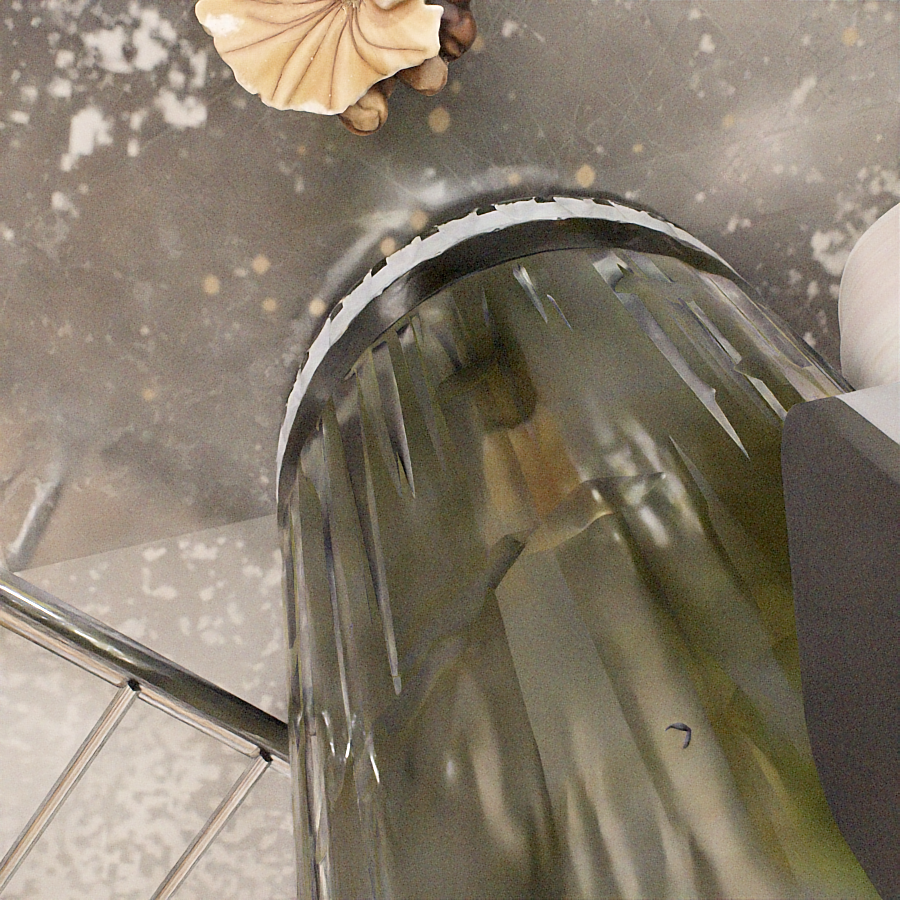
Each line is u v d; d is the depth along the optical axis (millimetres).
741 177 188
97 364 185
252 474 195
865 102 186
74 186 175
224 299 184
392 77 164
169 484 194
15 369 184
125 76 171
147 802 212
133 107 172
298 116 176
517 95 179
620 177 185
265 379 190
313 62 159
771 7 179
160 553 196
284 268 184
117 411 188
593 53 178
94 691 206
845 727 64
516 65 177
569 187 185
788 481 65
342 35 158
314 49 158
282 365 189
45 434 188
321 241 183
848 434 56
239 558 200
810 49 182
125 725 206
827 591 62
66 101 171
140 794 214
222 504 196
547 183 184
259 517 198
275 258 183
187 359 187
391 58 157
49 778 211
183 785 212
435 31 156
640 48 178
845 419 58
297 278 184
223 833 217
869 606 57
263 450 194
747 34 180
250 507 197
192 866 184
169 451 192
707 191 188
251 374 189
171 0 168
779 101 184
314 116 176
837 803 67
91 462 191
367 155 179
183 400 189
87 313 182
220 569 200
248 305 185
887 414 58
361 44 158
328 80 159
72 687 205
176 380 188
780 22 180
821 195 190
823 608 64
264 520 198
